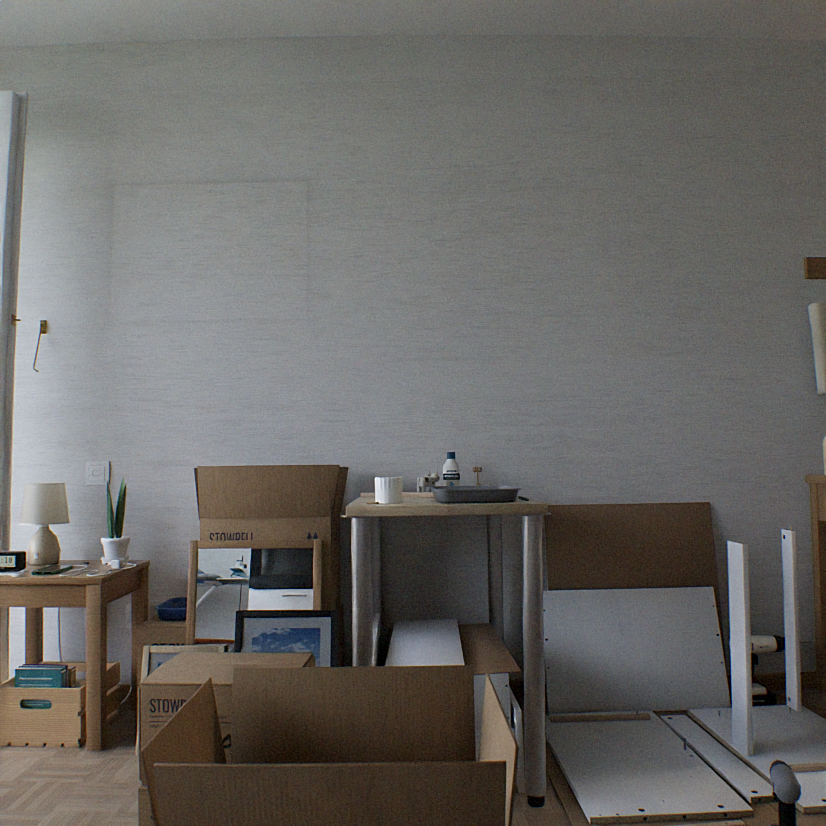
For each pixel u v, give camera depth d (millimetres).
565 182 2605
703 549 2473
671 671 2324
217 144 2608
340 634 2325
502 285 2573
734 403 2545
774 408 2545
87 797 1710
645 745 1956
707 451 2531
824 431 2539
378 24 2576
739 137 2623
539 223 2592
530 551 1695
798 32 2607
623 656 2343
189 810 795
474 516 2509
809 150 2622
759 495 2520
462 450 2526
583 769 1810
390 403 2538
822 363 2463
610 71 2640
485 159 2609
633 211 2598
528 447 2528
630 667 2330
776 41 2655
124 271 2569
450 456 2415
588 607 2402
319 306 2563
